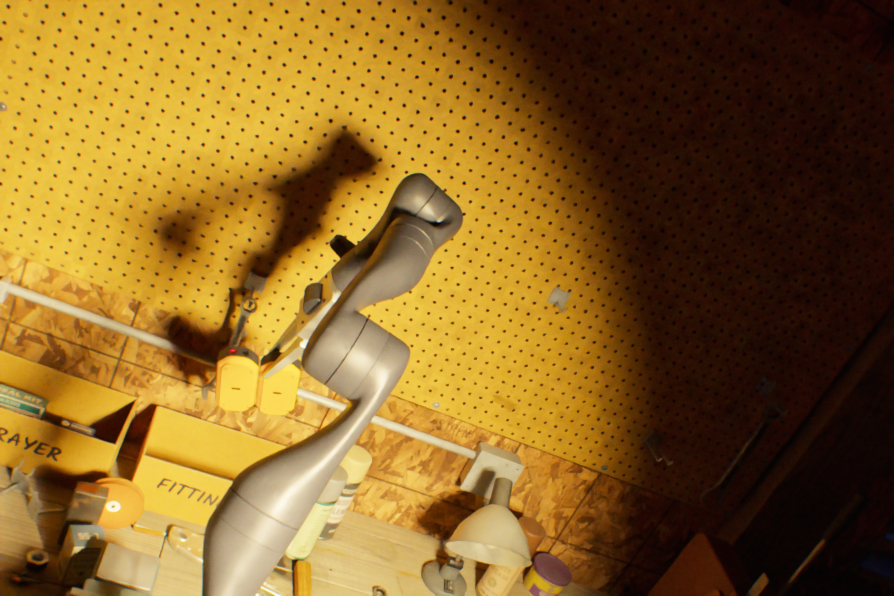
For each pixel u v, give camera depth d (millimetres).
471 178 1554
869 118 1584
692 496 1968
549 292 1680
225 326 1638
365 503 1905
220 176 1502
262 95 1446
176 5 1366
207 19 1381
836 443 1896
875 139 1605
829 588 2198
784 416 1888
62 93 1409
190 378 1711
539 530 1800
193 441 1742
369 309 1655
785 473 1925
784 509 1972
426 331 1691
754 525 1985
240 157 1490
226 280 1595
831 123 1581
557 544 2024
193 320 1625
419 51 1440
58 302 1582
